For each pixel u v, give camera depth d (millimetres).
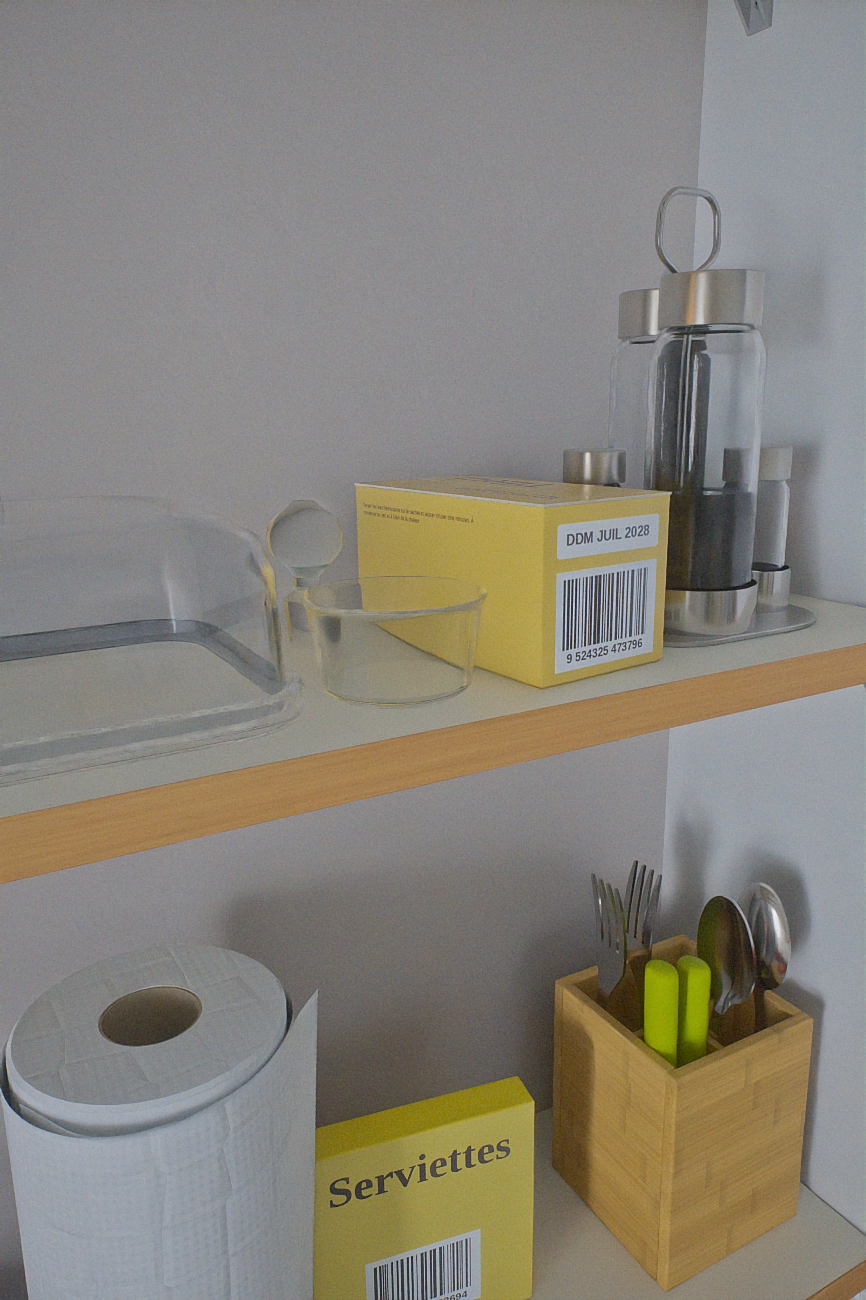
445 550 412
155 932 504
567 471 478
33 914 470
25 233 408
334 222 472
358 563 517
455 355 519
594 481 470
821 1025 580
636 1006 606
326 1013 568
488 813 597
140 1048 386
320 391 486
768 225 535
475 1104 502
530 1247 526
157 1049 386
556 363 552
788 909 590
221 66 432
